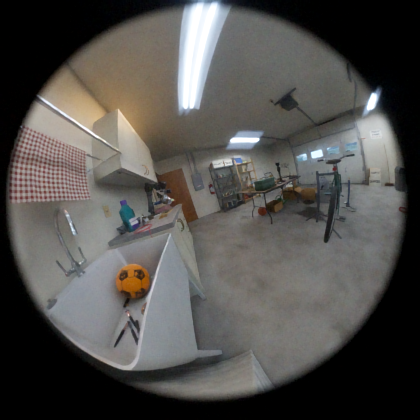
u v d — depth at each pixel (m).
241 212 2.589
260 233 1.356
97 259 0.278
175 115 1.146
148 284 0.346
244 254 1.059
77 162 0.187
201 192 3.277
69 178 0.148
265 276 0.641
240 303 0.479
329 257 0.371
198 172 3.176
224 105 1.140
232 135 2.427
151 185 0.845
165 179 2.804
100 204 0.471
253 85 0.673
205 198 3.336
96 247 0.326
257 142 3.337
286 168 3.533
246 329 0.254
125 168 0.553
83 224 0.282
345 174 1.030
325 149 1.469
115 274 0.304
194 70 0.357
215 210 3.481
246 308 0.418
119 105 0.507
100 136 0.390
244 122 1.768
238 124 1.843
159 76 0.400
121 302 0.215
